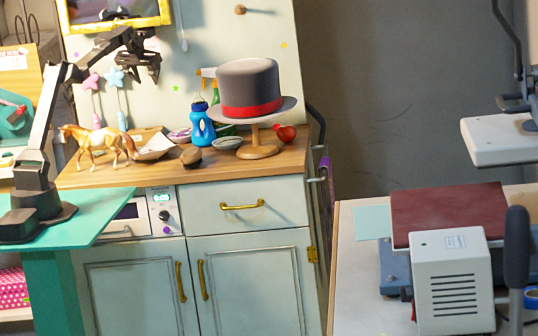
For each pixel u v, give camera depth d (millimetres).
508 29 2392
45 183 3142
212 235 3454
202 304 3521
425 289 2052
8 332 4064
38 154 3140
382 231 2617
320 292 3572
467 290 2047
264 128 3750
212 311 3526
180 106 3745
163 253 3480
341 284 2372
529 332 2075
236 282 3488
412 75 4690
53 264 3169
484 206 2337
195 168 3437
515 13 4494
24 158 3156
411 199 2426
